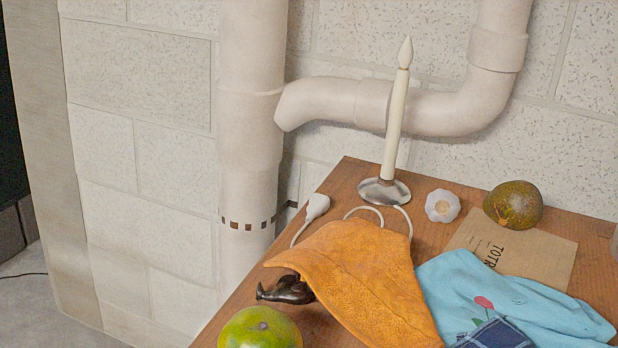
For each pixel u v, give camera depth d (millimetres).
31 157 1325
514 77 759
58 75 1166
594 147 805
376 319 562
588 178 828
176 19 990
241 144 896
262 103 867
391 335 550
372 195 800
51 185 1338
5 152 1670
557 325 539
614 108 769
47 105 1221
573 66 768
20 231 1806
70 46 1118
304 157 1016
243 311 482
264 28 815
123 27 1044
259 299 586
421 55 852
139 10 1013
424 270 627
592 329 526
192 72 1027
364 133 947
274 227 1036
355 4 856
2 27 1534
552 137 825
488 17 719
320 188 829
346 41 888
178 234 1229
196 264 1248
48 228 1423
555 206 869
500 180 888
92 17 1066
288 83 961
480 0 782
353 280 587
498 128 853
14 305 1586
